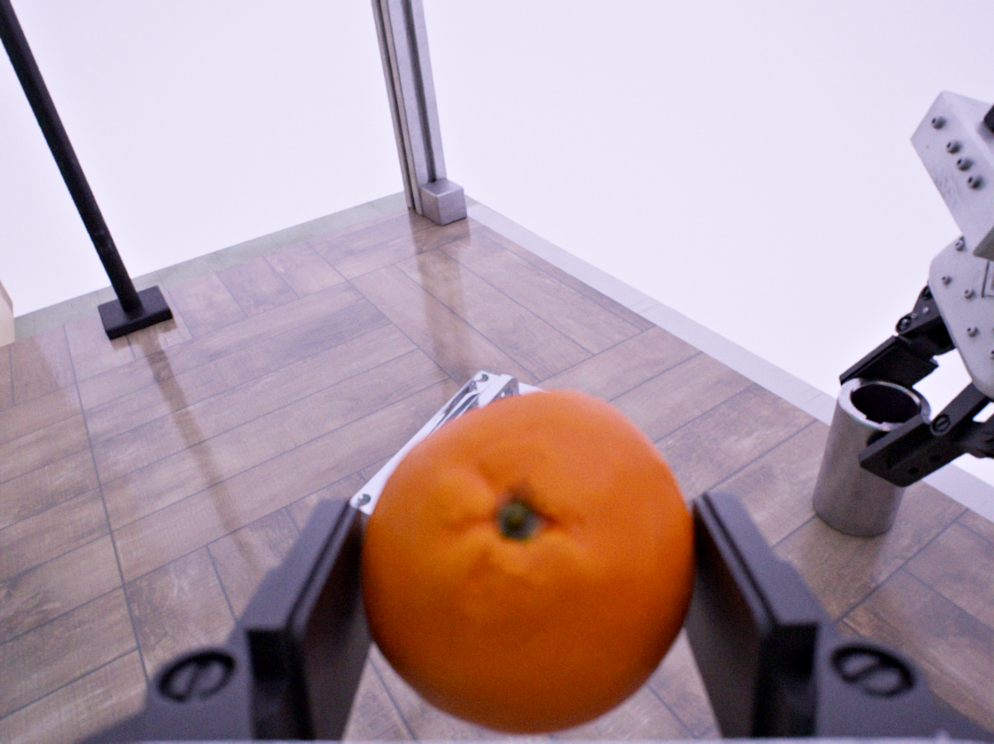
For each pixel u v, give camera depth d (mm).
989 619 333
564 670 99
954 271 320
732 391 492
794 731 84
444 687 103
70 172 575
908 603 345
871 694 79
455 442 111
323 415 516
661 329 563
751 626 92
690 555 112
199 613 383
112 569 414
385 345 584
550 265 669
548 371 533
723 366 516
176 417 531
